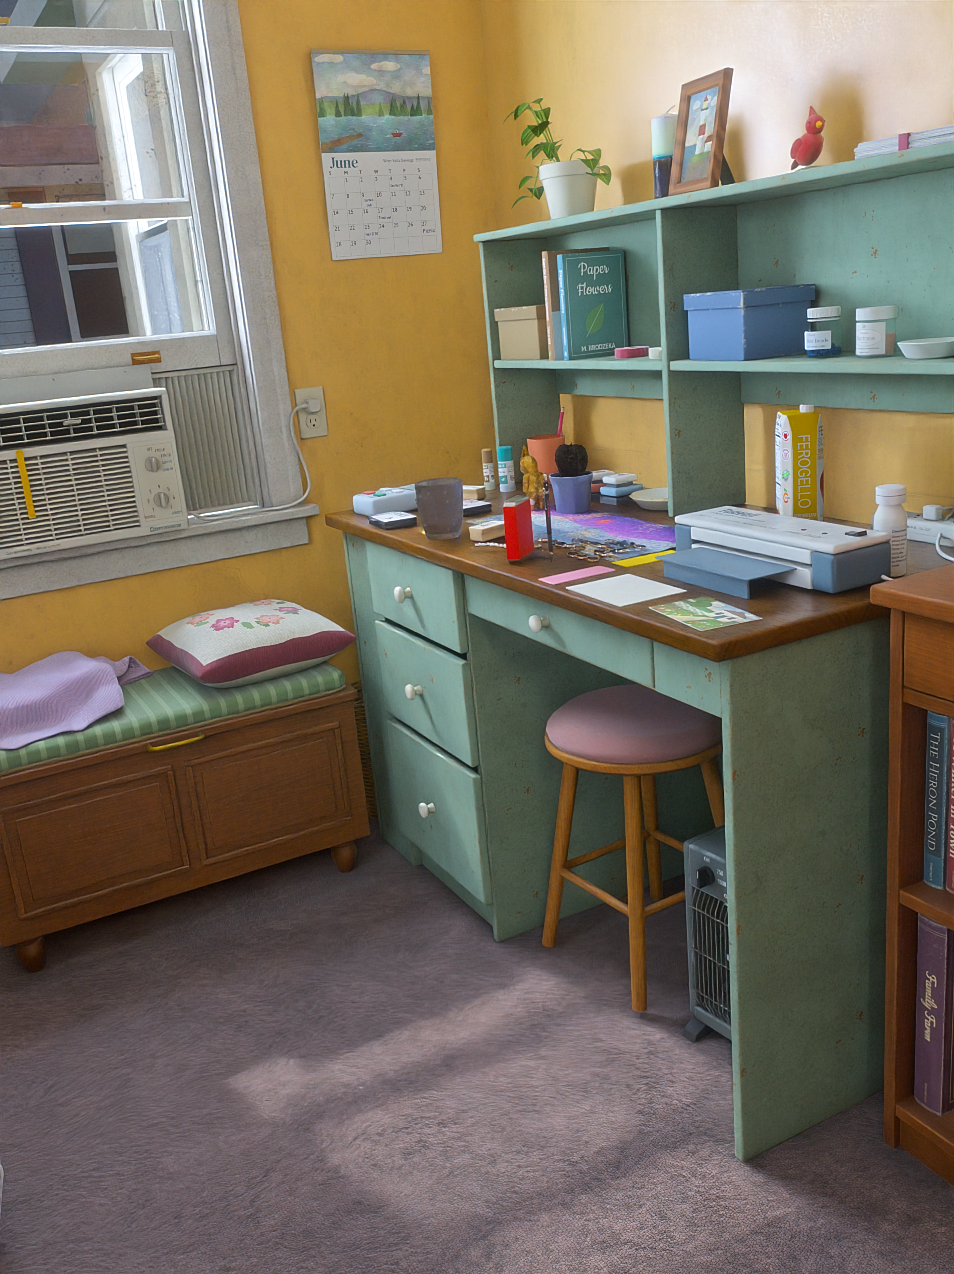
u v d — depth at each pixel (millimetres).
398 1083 1799
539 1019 1926
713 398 2045
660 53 2126
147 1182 1638
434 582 2029
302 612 2403
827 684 1453
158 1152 1696
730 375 2052
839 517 1974
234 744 2272
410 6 2556
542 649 2072
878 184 1709
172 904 2422
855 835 1539
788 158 1904
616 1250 1450
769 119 1923
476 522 2176
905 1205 1478
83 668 2242
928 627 1324
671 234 1931
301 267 2564
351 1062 1860
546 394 2604
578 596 1589
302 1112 1753
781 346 1846
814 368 1686
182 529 2516
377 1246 1490
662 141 2008
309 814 2380
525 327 2399
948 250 1626
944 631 1304
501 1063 1824
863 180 1690
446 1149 1649
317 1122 1729
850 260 1786
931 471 1781
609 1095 1729
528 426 2599
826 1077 1619
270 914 2345
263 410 2579
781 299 1821
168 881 2267
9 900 2126
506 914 2161
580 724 1897
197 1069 1877
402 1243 1491
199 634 2304
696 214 1946
